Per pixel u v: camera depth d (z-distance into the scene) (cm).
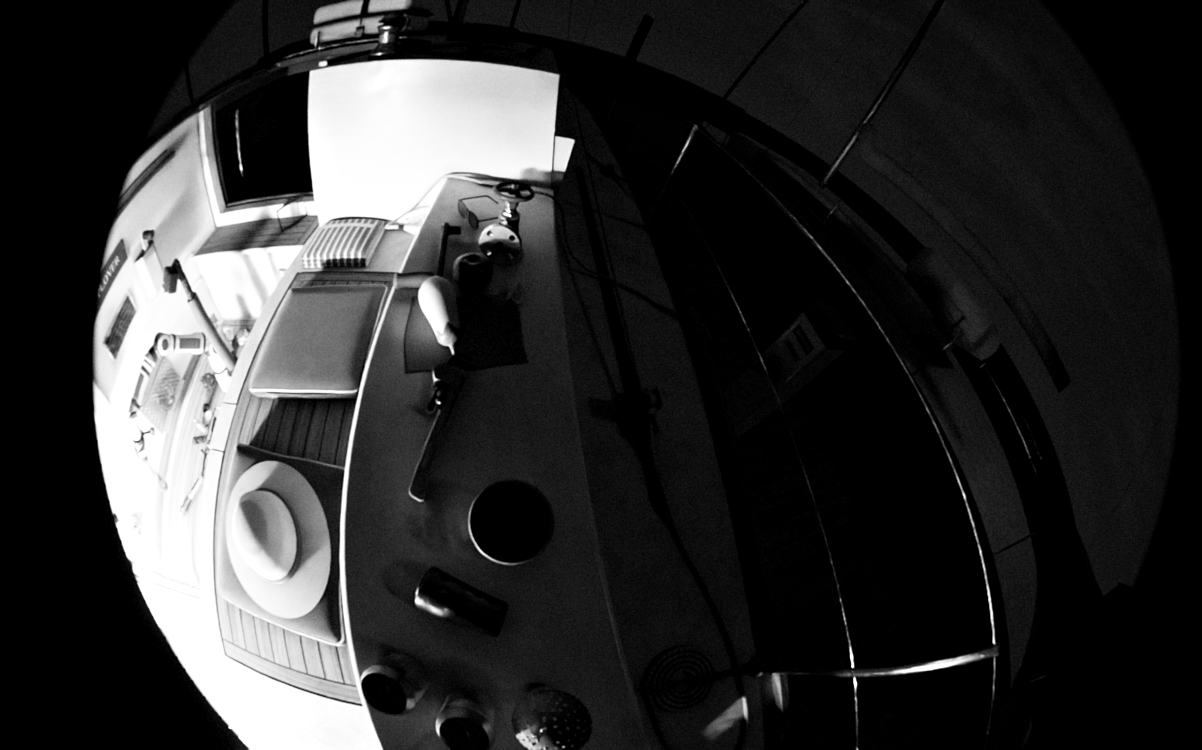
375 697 13.8
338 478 47.3
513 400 55.1
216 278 59.4
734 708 48.8
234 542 23.7
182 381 41.6
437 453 42.9
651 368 107.3
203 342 42.8
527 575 38.9
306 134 170.0
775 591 141.6
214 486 27.9
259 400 47.0
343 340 64.0
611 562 66.1
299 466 43.5
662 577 67.7
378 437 40.9
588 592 40.5
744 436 201.9
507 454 49.0
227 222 58.7
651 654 54.7
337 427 56.6
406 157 80.6
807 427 231.8
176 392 36.2
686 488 85.2
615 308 116.8
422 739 16.3
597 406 90.8
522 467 48.7
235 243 59.7
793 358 139.5
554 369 62.4
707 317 265.4
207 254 48.3
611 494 76.6
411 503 38.0
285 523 32.3
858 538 182.8
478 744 15.2
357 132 64.8
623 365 101.9
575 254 130.3
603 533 69.9
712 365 114.3
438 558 35.2
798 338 137.1
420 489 39.8
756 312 305.0
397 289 58.1
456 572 35.1
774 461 198.1
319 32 51.7
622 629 56.9
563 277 118.6
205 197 39.1
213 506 25.3
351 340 65.2
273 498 33.2
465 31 131.0
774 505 176.8
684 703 47.4
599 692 30.8
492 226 63.4
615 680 32.7
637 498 78.4
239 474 32.5
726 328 266.8
